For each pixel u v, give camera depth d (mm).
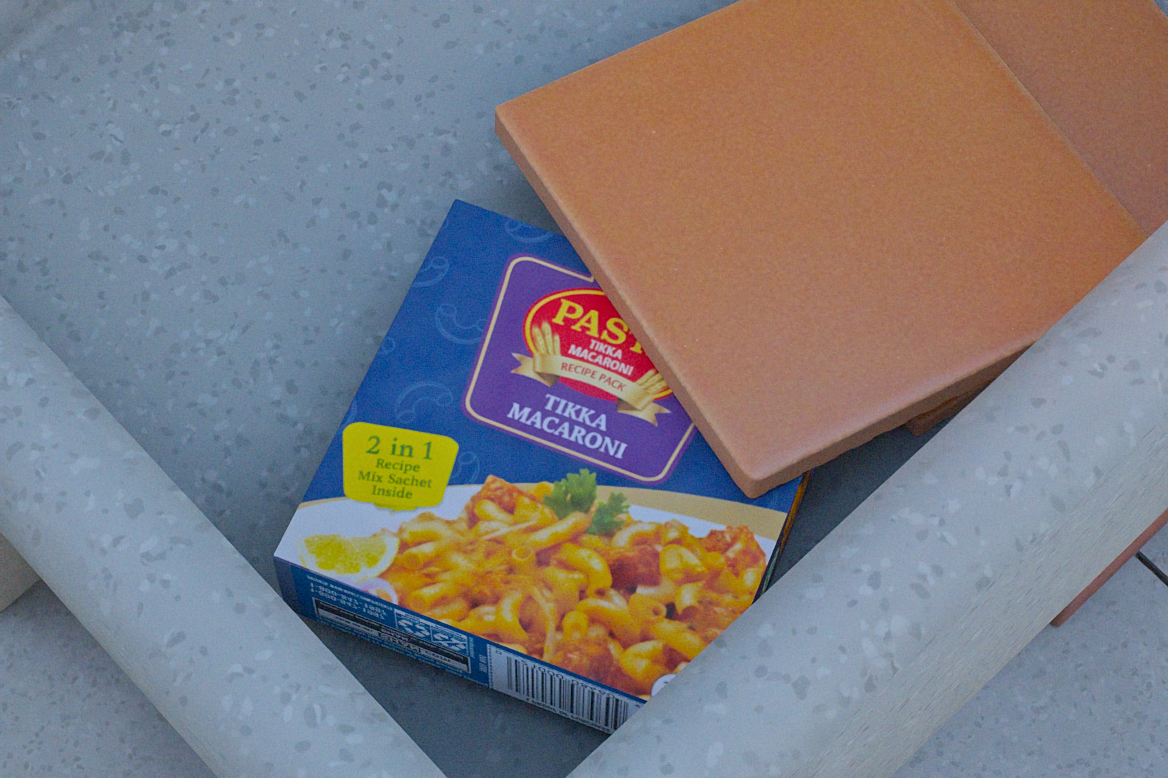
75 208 764
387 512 671
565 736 696
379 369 693
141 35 788
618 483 677
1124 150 751
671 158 718
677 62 738
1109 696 1171
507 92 777
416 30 786
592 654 652
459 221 718
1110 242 709
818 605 553
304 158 769
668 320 688
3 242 760
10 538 710
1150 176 747
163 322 748
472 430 684
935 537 559
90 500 567
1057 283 701
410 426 684
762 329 688
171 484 578
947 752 1162
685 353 683
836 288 697
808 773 573
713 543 669
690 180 715
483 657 666
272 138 772
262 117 775
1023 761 1160
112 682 1184
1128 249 708
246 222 761
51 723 1177
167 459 731
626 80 733
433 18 788
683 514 673
